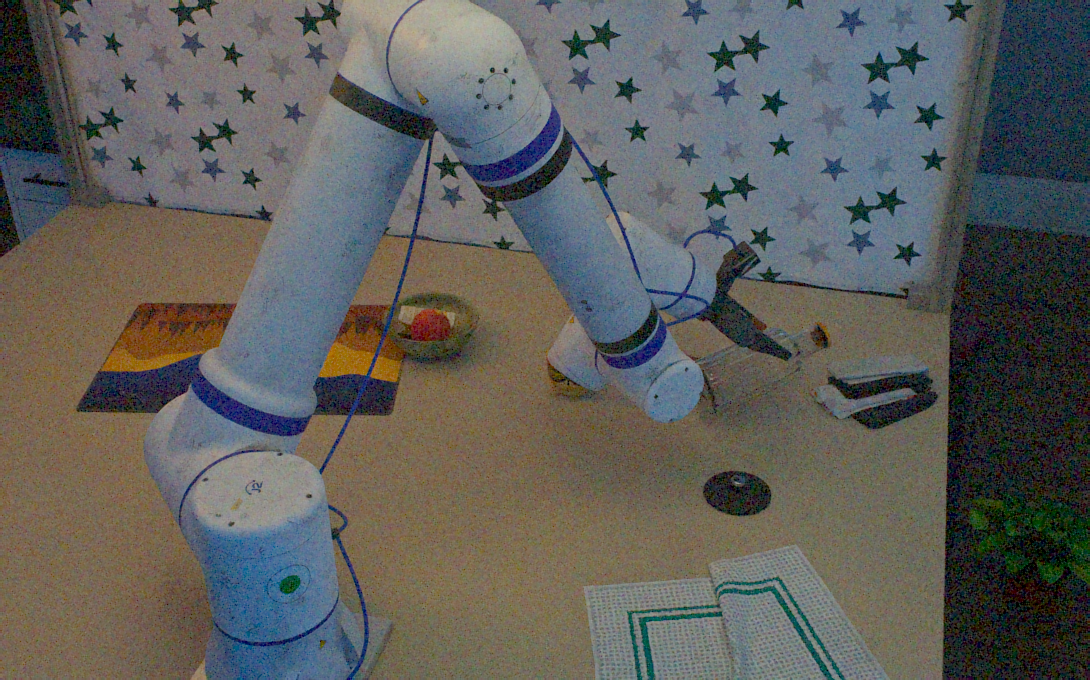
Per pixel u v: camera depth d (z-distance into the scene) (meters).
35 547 1.865
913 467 1.998
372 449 2.056
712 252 2.506
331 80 2.549
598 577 1.796
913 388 2.166
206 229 2.725
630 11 2.305
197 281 2.533
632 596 1.758
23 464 2.034
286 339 1.556
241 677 1.551
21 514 1.929
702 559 1.824
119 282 2.534
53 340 2.351
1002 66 4.291
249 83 2.599
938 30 2.174
